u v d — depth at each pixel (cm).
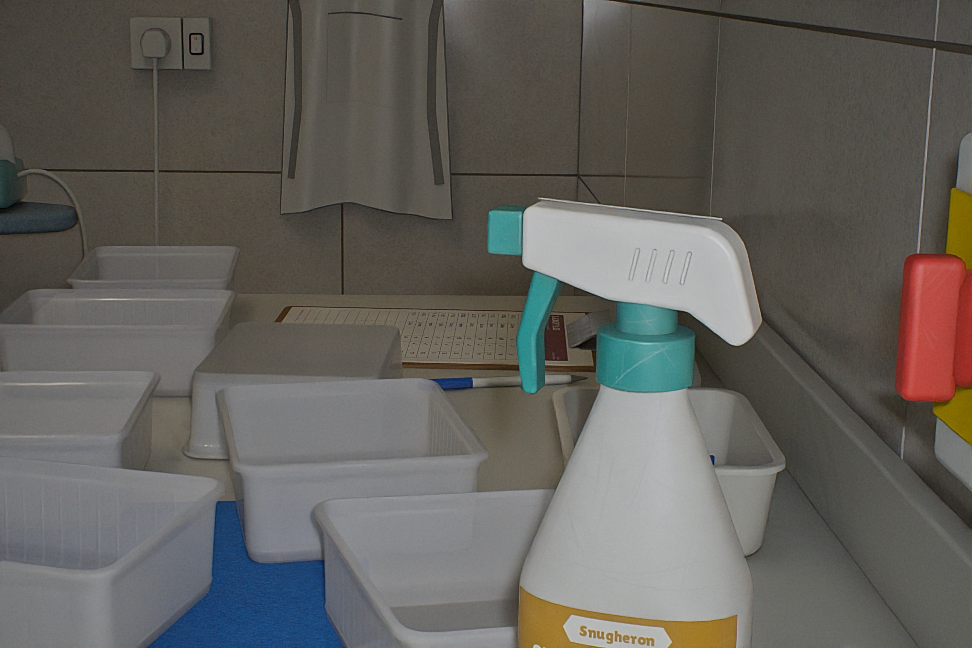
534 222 54.5
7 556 87.5
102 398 121.6
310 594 82.9
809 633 80.0
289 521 93.8
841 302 100.1
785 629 80.5
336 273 266.5
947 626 73.9
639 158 191.3
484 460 107.6
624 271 53.9
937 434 60.0
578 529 55.3
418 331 144.1
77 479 102.3
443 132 257.7
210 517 94.2
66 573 85.2
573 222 54.0
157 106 253.5
